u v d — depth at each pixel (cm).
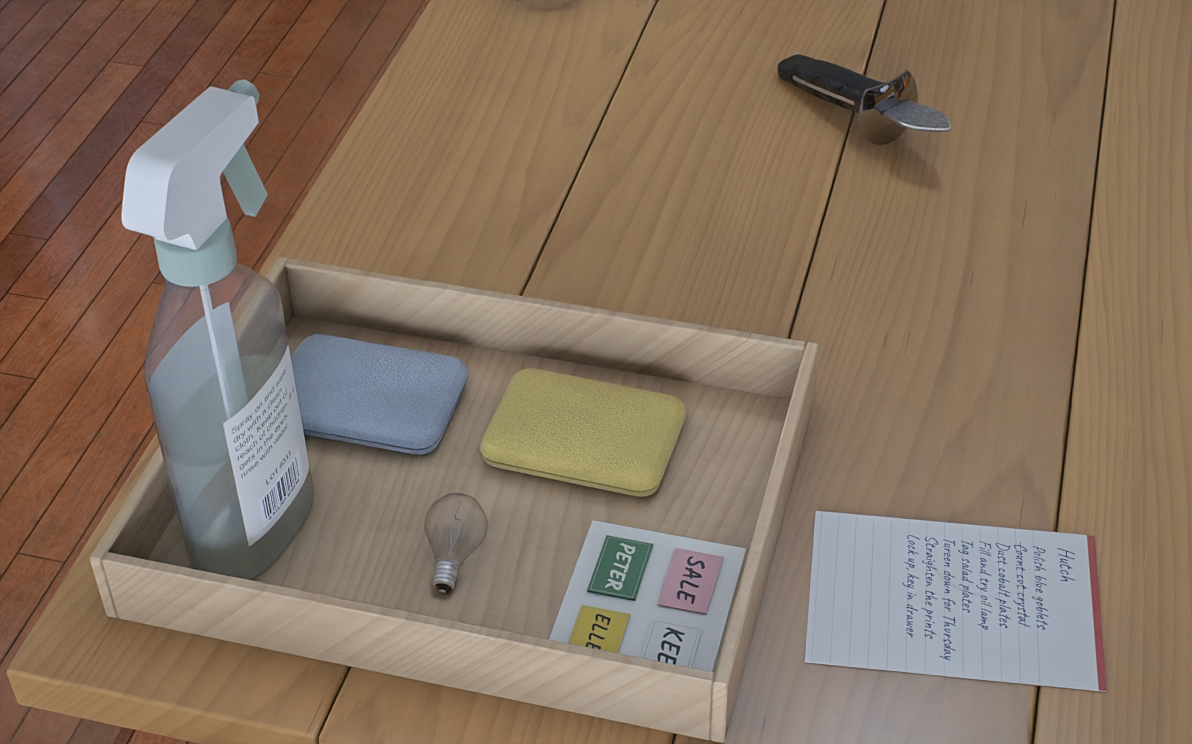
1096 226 119.1
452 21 138.7
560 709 90.9
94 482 208.1
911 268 116.2
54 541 201.5
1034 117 128.3
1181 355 109.8
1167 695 91.2
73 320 229.1
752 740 89.5
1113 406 106.6
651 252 117.7
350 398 104.4
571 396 104.2
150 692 92.2
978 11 138.8
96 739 181.8
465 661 90.4
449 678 91.6
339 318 111.9
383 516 100.2
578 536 98.9
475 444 104.2
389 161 125.5
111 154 255.3
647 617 94.5
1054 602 95.6
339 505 100.8
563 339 108.2
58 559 199.5
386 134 127.8
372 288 109.5
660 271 116.3
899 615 95.2
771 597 96.2
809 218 120.2
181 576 91.9
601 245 118.3
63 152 255.8
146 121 261.1
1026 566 97.5
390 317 110.7
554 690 90.0
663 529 99.2
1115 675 92.2
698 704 87.8
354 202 122.1
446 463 103.1
